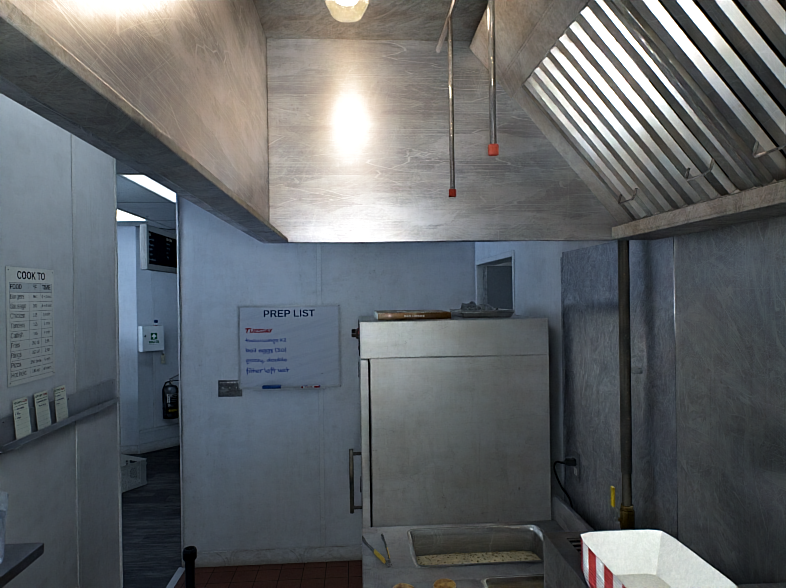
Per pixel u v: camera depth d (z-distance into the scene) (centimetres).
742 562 127.9
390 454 232.8
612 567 69.9
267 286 398.5
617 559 70.2
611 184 148.3
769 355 118.6
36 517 205.7
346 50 155.8
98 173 260.0
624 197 147.5
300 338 399.0
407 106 156.9
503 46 142.4
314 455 400.8
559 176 159.7
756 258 122.0
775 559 117.8
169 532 454.2
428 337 233.8
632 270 176.5
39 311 209.1
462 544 227.8
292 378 398.7
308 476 400.5
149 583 373.3
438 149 157.4
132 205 535.0
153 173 66.7
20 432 193.8
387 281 404.0
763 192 101.0
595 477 206.3
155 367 702.6
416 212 157.1
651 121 117.7
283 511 399.4
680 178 123.9
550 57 130.2
